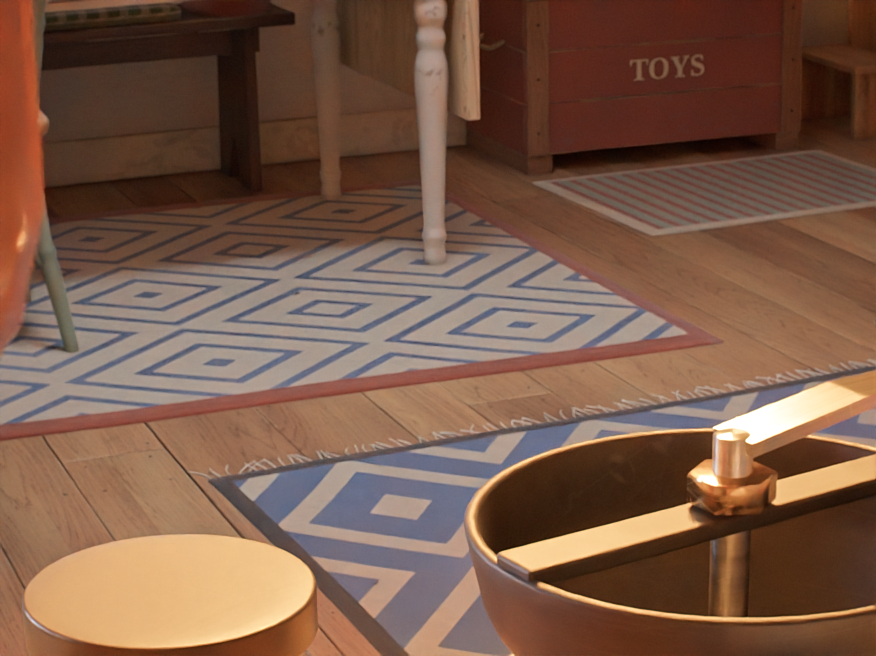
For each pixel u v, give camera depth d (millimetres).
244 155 5526
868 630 389
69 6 4320
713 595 437
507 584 409
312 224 5149
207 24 5328
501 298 4506
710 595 439
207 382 3996
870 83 5994
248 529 3313
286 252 4899
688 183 5501
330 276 4694
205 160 5757
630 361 4095
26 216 175
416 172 5700
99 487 3496
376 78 5145
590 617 394
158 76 5666
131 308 4479
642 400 3869
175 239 5035
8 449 3676
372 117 5901
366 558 3181
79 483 3514
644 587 476
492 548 446
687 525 423
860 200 5304
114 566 561
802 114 6312
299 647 535
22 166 174
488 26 5751
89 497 3453
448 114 5981
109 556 567
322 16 5252
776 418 434
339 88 5327
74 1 4321
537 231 5070
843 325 4299
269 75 5778
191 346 4215
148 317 4415
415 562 3163
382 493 3437
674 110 5742
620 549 413
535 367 4060
